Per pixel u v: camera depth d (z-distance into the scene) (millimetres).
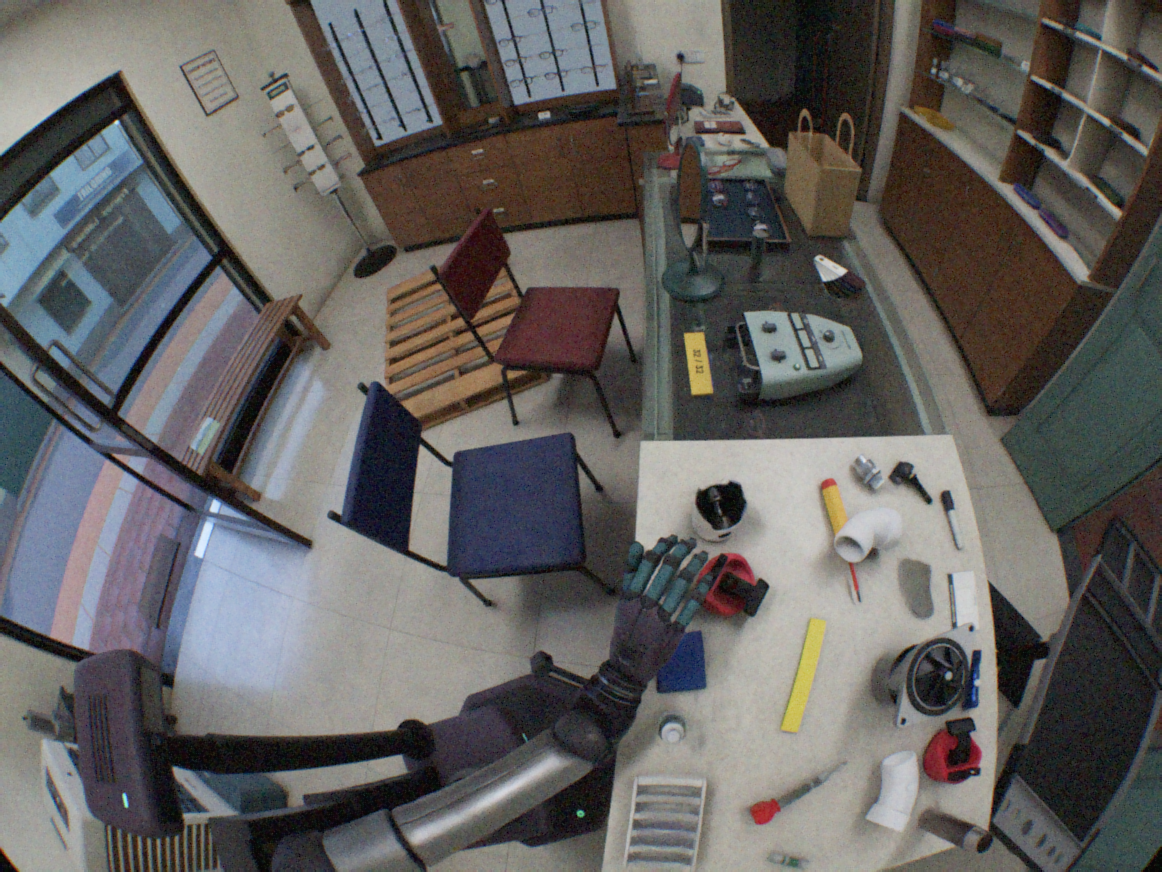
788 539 519
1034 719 317
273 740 334
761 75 3607
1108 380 656
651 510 586
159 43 909
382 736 536
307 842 202
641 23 1689
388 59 1810
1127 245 477
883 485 524
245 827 209
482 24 1634
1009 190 971
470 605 1426
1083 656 334
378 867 205
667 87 2021
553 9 1624
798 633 447
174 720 1162
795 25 2970
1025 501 1109
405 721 655
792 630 452
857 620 434
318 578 1580
